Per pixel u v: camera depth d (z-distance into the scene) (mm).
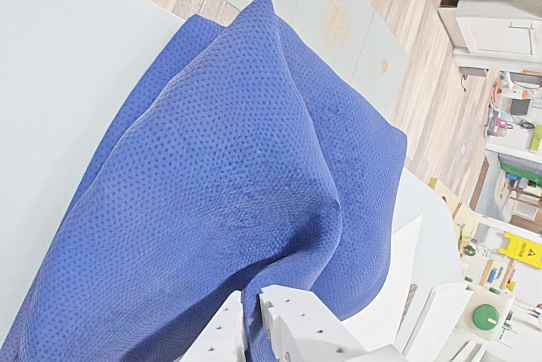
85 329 84
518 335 1649
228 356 81
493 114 3663
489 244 3658
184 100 85
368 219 132
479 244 1110
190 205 99
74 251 78
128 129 86
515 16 1656
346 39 1488
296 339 84
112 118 88
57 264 77
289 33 112
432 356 510
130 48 85
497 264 1518
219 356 81
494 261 1349
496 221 3755
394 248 253
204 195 100
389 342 322
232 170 99
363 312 241
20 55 67
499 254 3549
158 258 101
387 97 1875
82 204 81
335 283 133
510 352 1279
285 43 111
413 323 384
